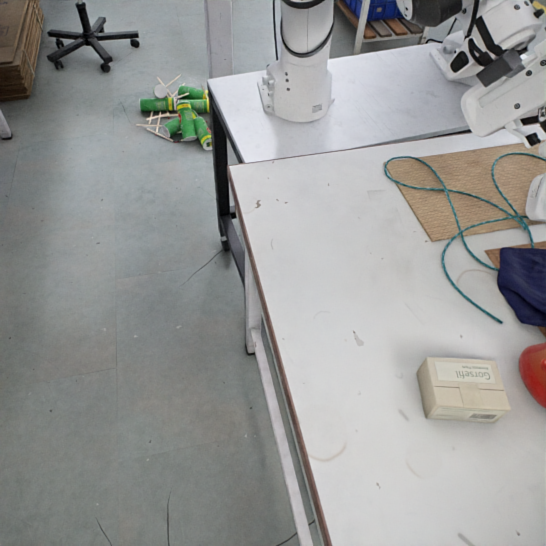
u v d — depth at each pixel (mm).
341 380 640
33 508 1195
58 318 1574
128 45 2884
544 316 699
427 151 972
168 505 1196
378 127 1092
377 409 612
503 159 945
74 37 2755
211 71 1992
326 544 525
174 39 2931
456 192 880
